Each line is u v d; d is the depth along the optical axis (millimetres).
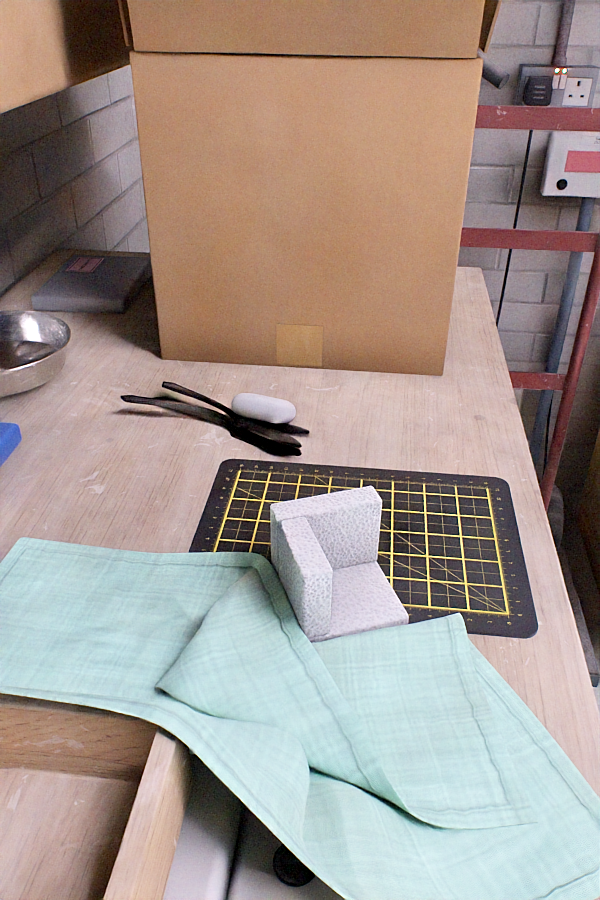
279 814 299
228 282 743
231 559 515
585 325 1389
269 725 365
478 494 597
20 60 602
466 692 435
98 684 437
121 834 305
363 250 710
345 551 487
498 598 500
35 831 306
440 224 689
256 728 355
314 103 645
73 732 310
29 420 693
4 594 501
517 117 1225
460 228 689
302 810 320
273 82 640
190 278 746
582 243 1323
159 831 275
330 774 380
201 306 761
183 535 556
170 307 765
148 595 500
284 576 462
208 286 748
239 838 336
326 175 677
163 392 740
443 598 499
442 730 414
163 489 605
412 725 416
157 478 617
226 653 433
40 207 1047
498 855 357
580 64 1466
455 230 690
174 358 797
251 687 413
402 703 428
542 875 349
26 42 610
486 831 367
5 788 322
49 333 797
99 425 687
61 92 1089
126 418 698
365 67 625
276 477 615
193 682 417
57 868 294
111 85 1281
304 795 328
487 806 377
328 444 663
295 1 598
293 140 663
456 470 630
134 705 296
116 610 489
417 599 498
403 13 595
